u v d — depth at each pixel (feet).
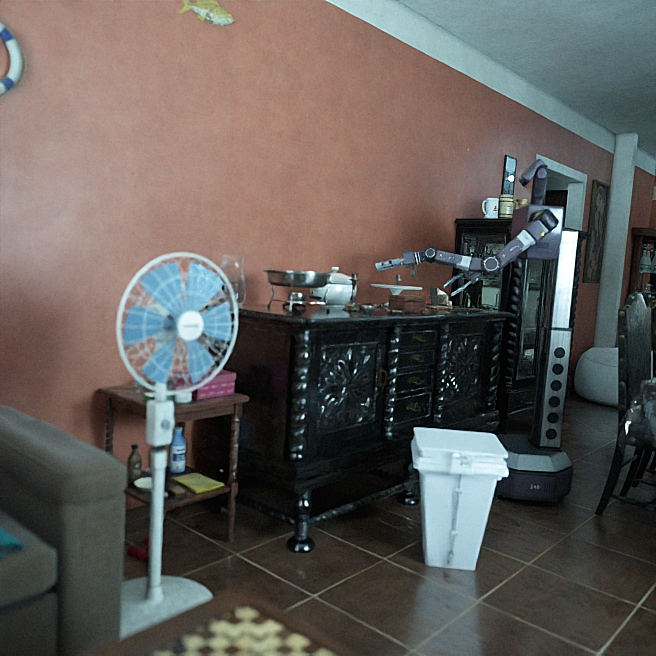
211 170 9.322
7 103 7.121
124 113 8.191
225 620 4.229
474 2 12.003
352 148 11.631
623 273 24.349
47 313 7.738
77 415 8.186
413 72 12.762
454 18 12.822
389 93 12.260
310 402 8.440
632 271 24.838
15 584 4.930
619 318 9.992
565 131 18.716
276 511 8.751
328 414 8.745
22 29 7.149
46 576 5.119
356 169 11.784
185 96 8.845
